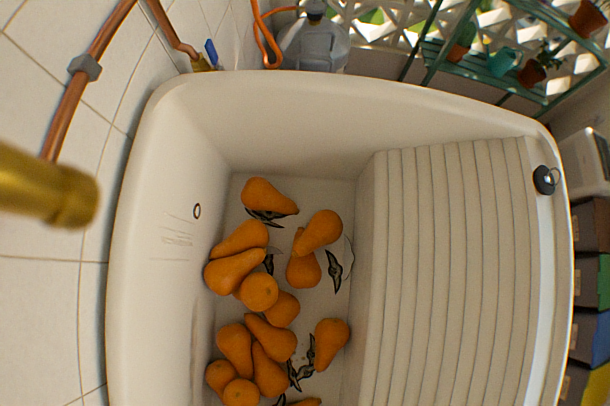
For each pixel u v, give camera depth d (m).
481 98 1.184
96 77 0.153
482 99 1.190
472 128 0.261
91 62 0.142
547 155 0.234
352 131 0.318
